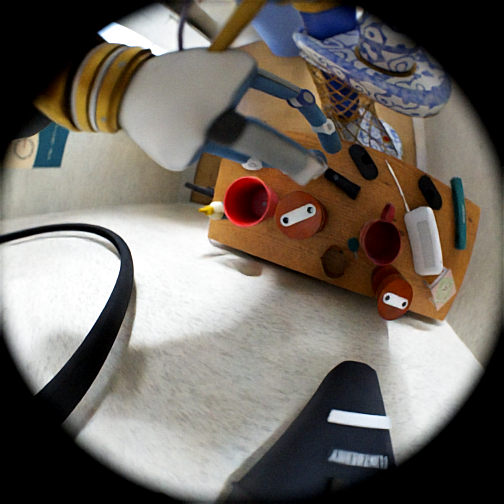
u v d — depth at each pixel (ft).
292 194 0.898
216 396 0.370
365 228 0.902
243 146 0.215
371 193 1.005
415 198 0.794
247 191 1.363
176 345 0.544
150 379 0.344
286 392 0.420
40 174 0.925
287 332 0.766
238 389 0.417
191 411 0.284
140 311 0.646
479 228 0.438
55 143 0.964
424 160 1.642
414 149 1.940
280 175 1.335
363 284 1.130
